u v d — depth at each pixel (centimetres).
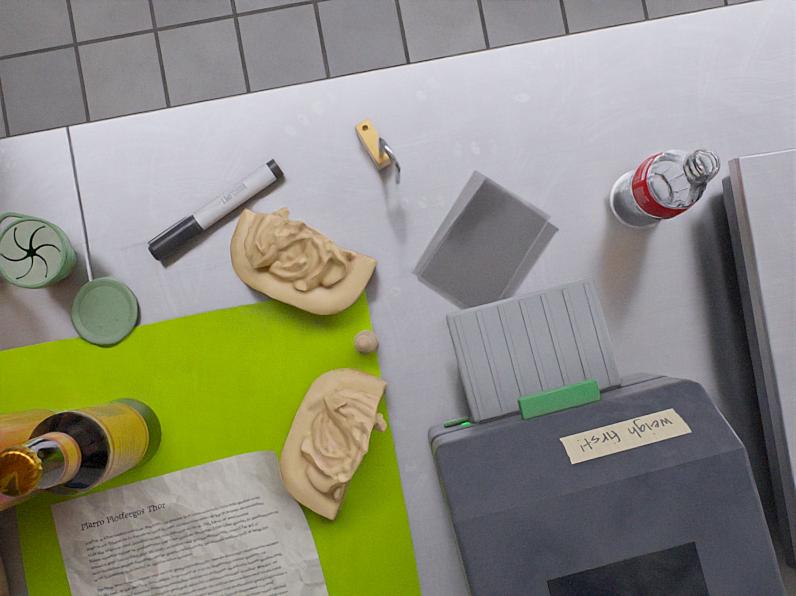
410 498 79.1
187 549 78.7
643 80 81.0
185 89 172.0
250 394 79.4
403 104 80.9
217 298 80.0
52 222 80.4
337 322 79.8
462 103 80.9
